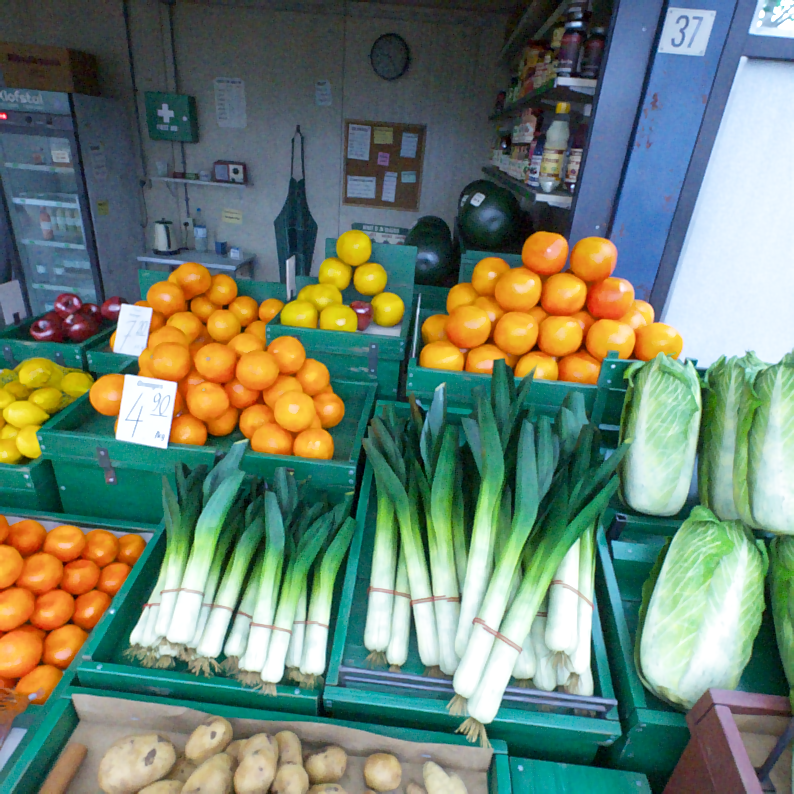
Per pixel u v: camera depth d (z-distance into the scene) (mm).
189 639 698
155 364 1016
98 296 3556
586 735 714
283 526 820
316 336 1281
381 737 697
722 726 585
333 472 1001
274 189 3804
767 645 822
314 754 687
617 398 1140
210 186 3828
